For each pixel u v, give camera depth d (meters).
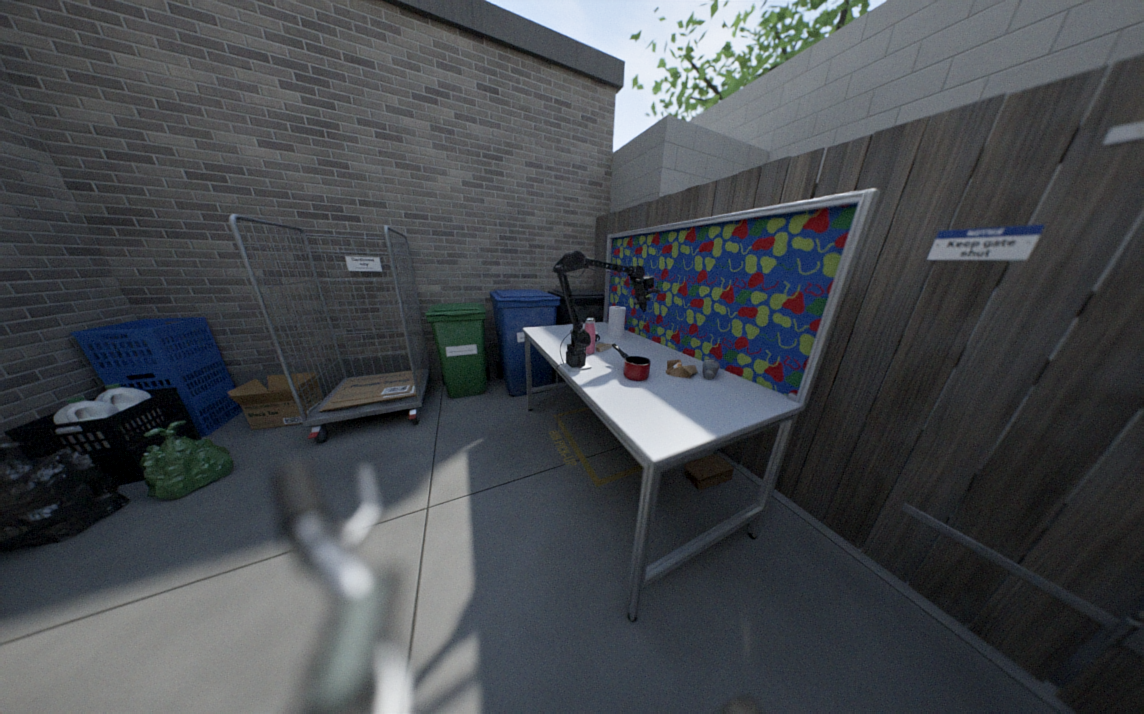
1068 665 0.925
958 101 1.783
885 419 1.105
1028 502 0.832
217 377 2.066
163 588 1.056
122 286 1.833
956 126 0.872
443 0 2.046
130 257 1.811
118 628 0.941
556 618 1.004
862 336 1.141
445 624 0.978
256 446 1.852
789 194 1.328
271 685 0.827
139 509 1.376
